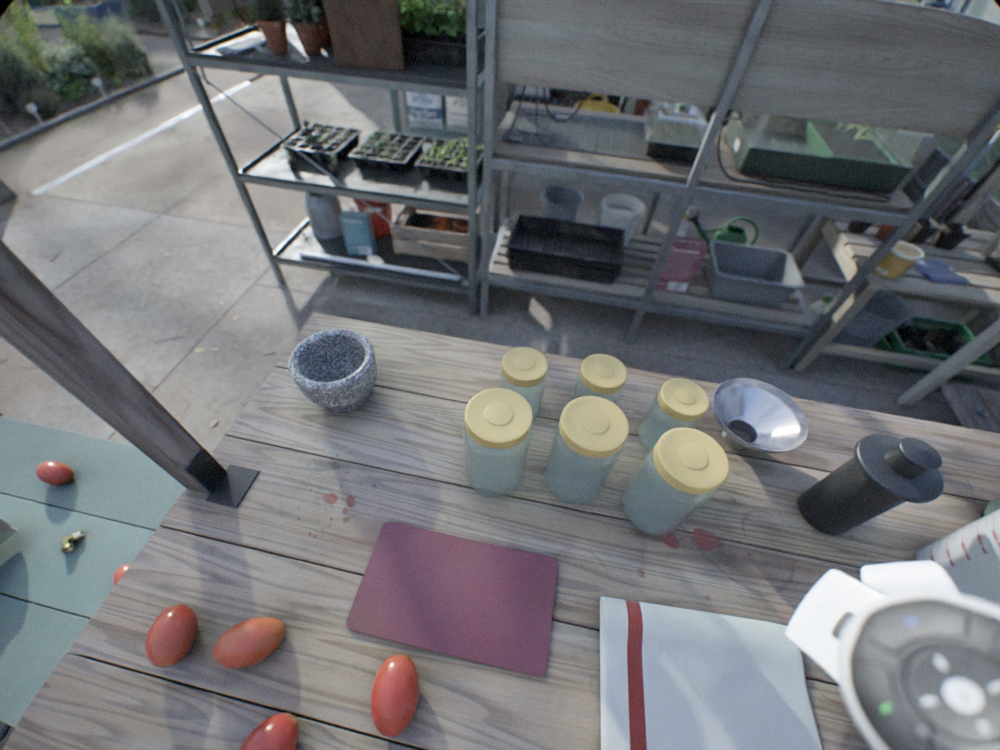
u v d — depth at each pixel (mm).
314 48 1543
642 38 1235
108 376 423
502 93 1857
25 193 2741
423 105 3194
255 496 599
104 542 853
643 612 514
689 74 1277
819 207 1460
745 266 2040
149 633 453
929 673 160
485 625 506
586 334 2128
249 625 464
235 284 2252
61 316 373
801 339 1907
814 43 1171
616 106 3292
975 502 645
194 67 1532
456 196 1781
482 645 493
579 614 522
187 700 450
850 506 546
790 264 1917
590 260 1871
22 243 2398
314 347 680
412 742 438
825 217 2000
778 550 586
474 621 509
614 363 643
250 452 642
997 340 1583
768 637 504
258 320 2086
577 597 535
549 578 544
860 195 1478
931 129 1262
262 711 448
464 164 1855
